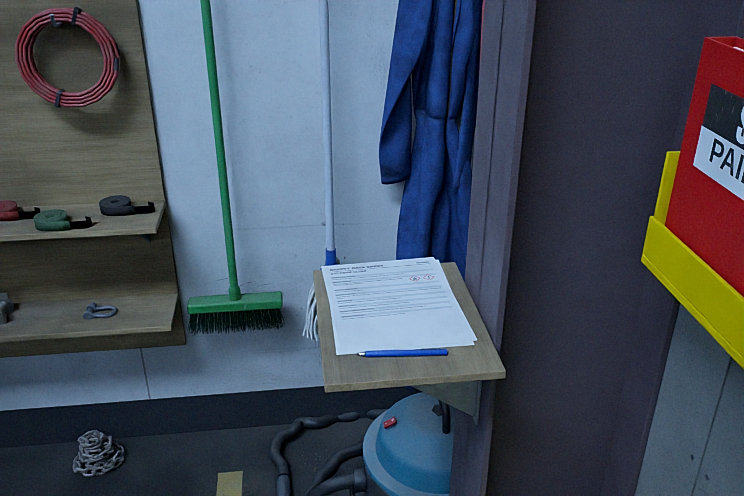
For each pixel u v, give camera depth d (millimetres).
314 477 2169
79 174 1917
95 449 2221
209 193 2009
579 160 1103
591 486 1444
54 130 1855
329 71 1803
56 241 1997
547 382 1302
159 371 2262
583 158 1102
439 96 1834
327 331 1152
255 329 2236
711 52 819
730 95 788
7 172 1890
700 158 852
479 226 1175
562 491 1440
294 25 1828
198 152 1950
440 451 1667
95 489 2164
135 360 2232
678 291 897
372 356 1089
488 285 1140
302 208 2066
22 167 1889
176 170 1965
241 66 1859
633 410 1291
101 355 2208
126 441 2347
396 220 2123
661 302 1171
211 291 2154
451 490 1522
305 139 1972
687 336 1122
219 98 1804
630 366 1293
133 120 1869
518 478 1407
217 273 2128
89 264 2042
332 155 2003
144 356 2229
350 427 2412
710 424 1073
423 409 1759
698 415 1104
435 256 2094
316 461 2272
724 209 811
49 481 2192
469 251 1251
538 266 1183
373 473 1724
